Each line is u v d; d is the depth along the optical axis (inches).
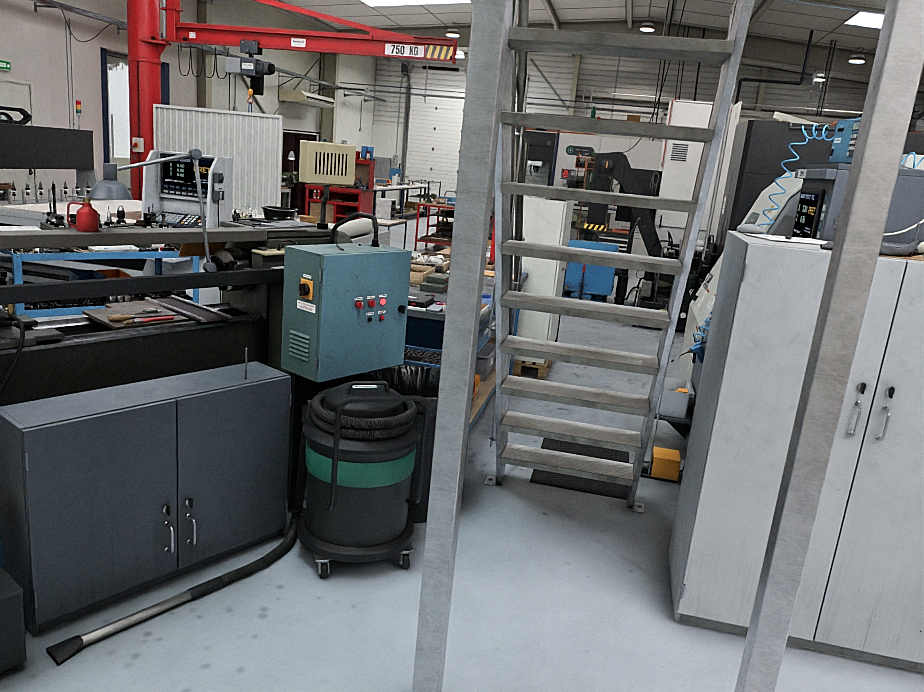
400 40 369.84
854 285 65.76
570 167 544.46
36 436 89.85
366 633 103.54
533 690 95.52
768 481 104.20
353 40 375.05
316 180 133.39
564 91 843.65
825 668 105.61
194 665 94.12
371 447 111.14
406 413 115.39
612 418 203.58
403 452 115.17
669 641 108.30
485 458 168.02
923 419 97.77
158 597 107.03
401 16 660.94
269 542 124.43
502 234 108.59
